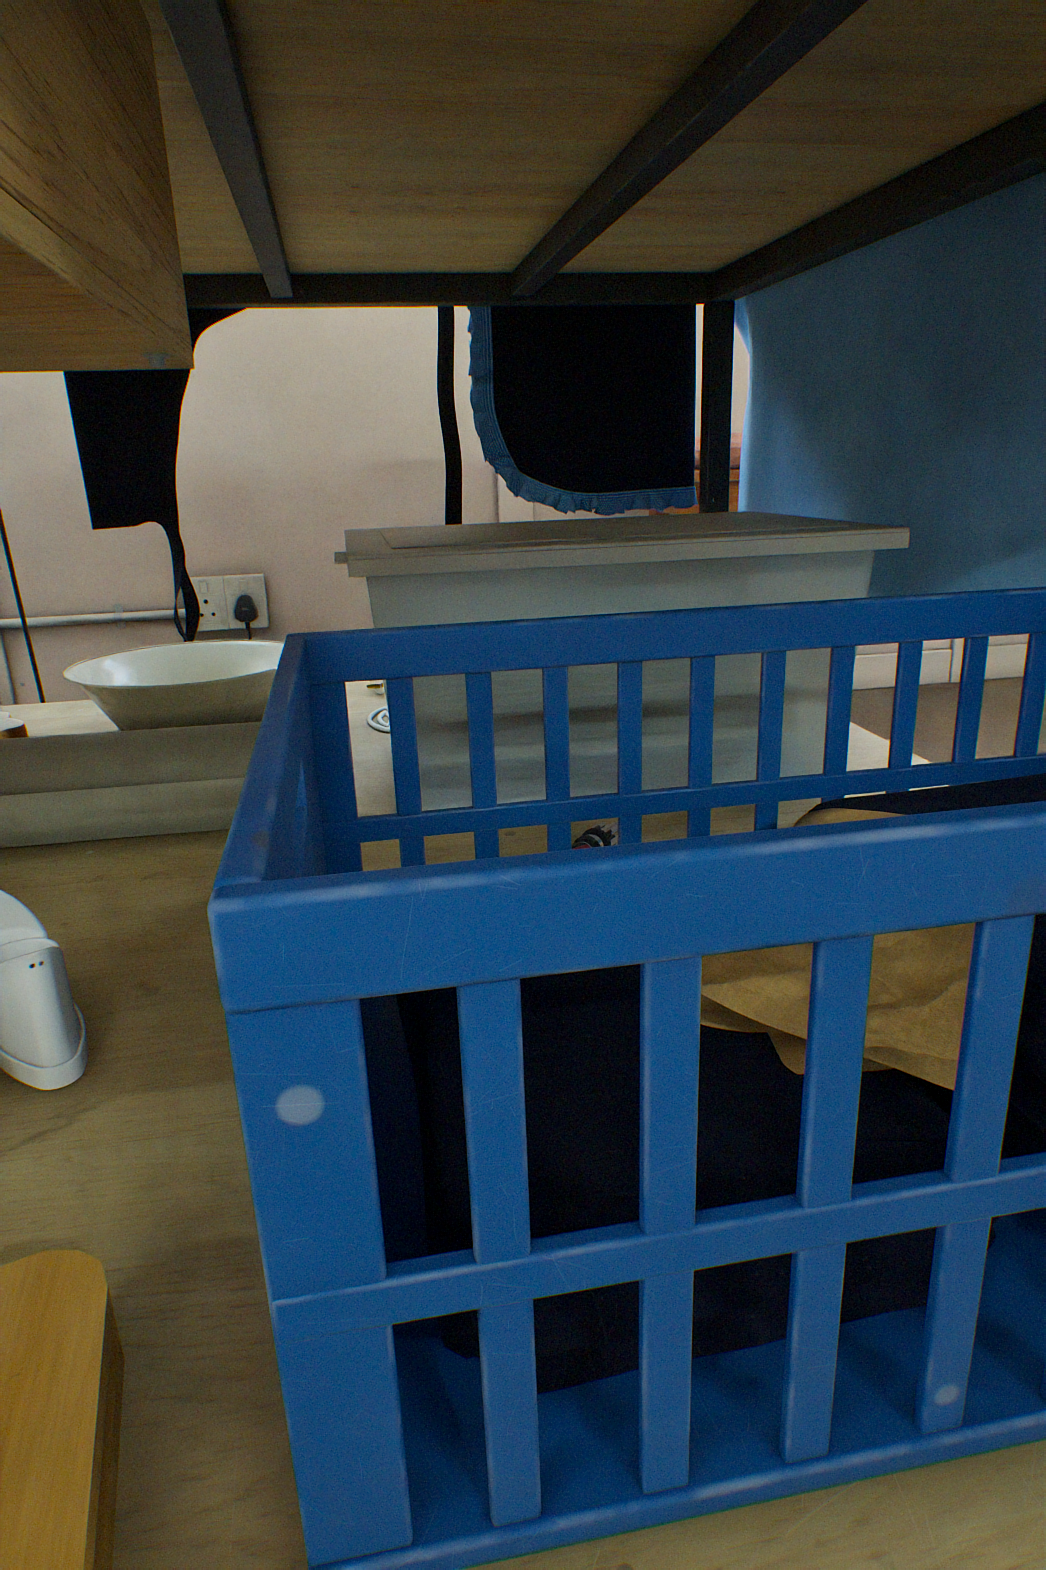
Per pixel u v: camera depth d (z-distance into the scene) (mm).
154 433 1437
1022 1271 387
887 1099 386
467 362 2147
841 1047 268
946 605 633
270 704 402
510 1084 252
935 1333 311
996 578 975
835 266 1219
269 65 654
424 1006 477
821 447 1296
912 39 648
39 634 2156
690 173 940
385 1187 444
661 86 715
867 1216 288
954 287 991
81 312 344
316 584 2232
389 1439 282
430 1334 368
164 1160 496
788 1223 283
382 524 2219
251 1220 455
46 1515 291
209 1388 372
